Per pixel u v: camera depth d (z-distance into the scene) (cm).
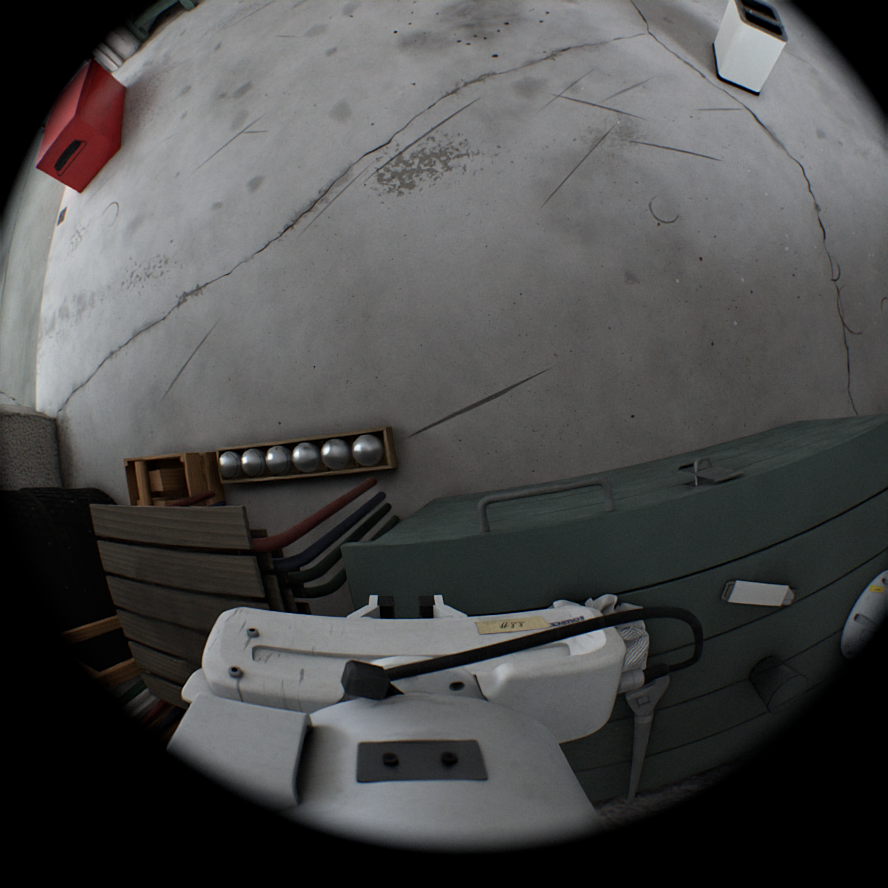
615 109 109.4
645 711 39.4
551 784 6.9
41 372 131.2
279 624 17.9
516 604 45.6
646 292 101.8
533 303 105.0
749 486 43.6
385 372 107.5
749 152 102.5
